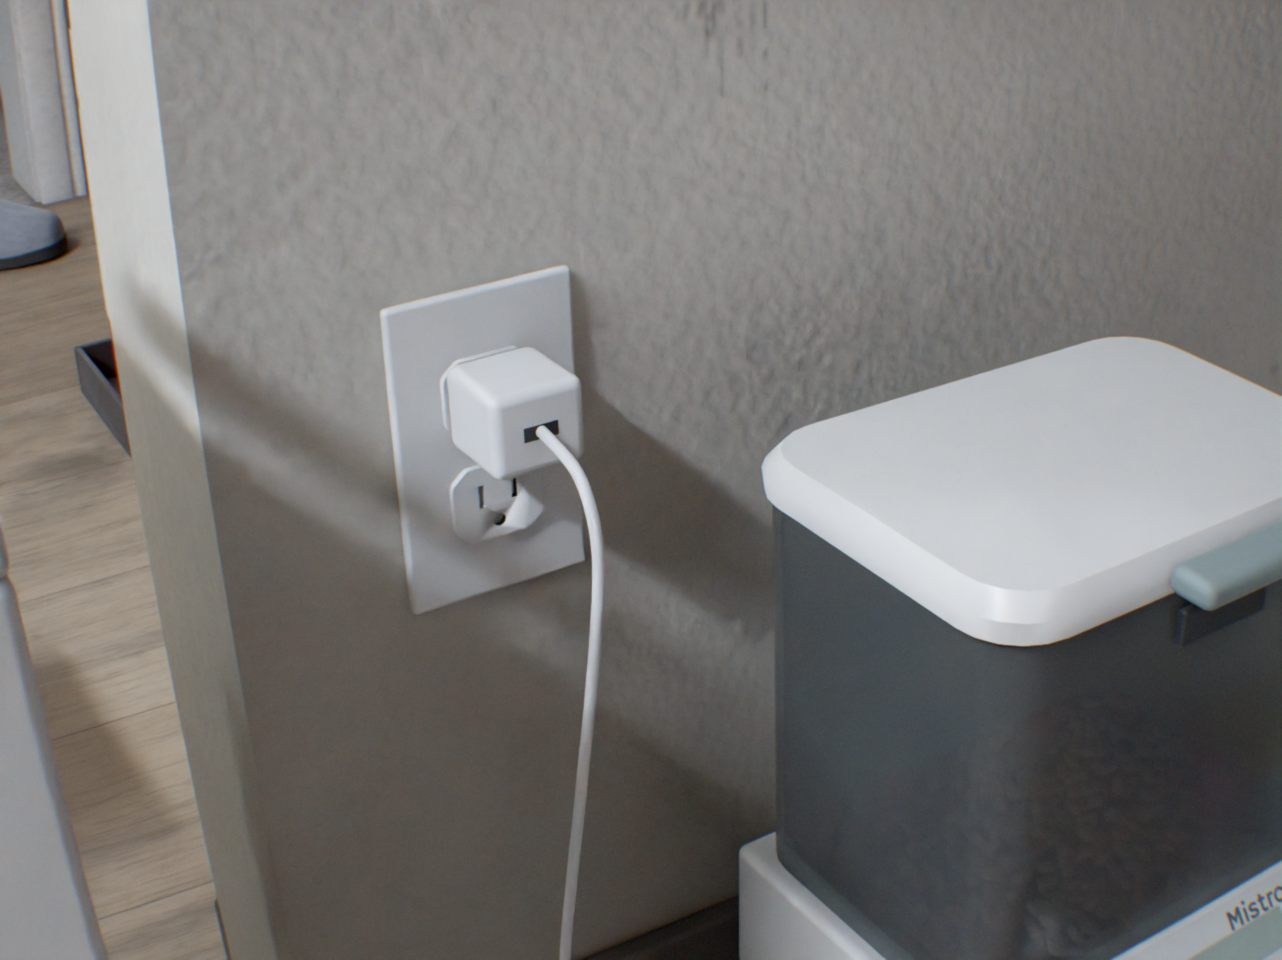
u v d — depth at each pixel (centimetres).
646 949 74.8
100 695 109.1
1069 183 72.2
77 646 114.4
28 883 36.1
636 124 60.6
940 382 72.6
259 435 57.6
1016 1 67.1
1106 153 72.7
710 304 65.1
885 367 70.7
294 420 58.1
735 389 67.2
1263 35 75.3
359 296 57.6
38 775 35.3
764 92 62.8
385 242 57.4
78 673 111.5
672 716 71.8
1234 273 80.0
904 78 65.7
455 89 56.6
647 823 73.4
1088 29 69.6
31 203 204.4
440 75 56.1
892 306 69.7
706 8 60.2
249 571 59.3
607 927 74.6
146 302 58.8
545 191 59.7
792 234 65.8
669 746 72.4
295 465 58.8
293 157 54.6
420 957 69.8
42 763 35.3
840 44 63.7
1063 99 70.3
